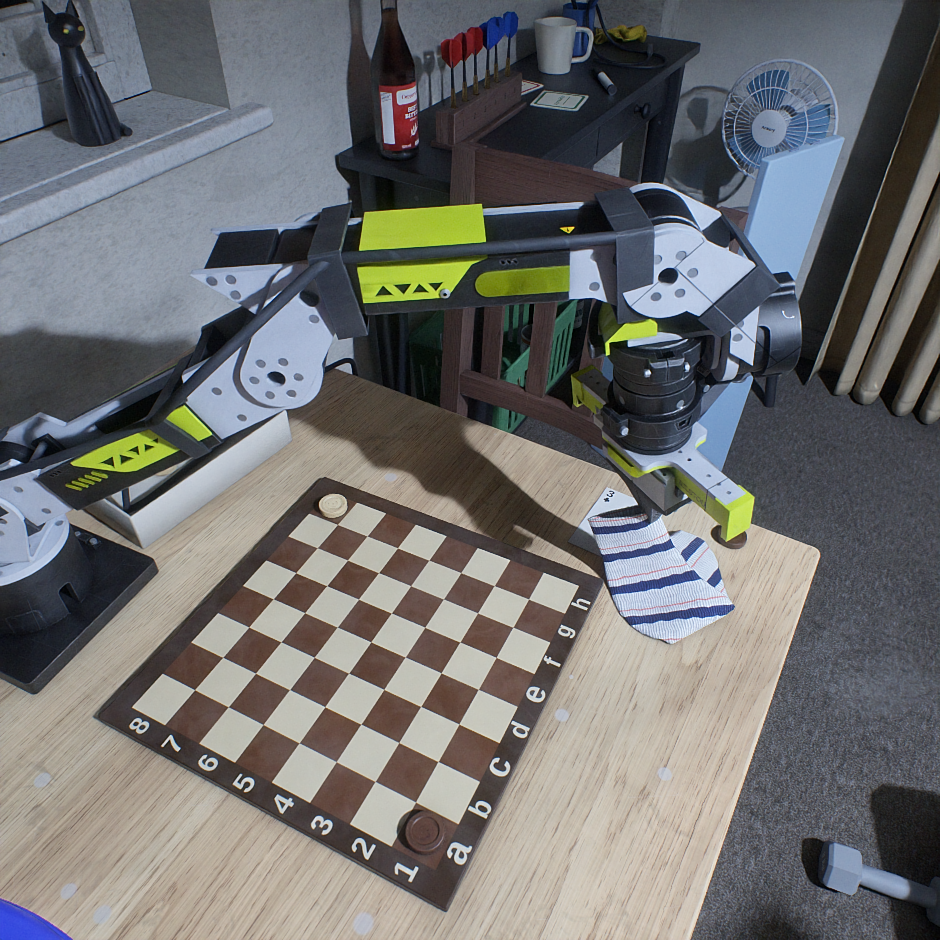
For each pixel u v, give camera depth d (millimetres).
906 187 1864
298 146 1221
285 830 532
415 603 666
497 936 485
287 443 830
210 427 516
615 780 560
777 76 1665
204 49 1041
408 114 1217
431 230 461
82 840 526
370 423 859
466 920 492
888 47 1772
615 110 1494
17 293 905
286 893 503
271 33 1097
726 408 1695
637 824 537
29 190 867
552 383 1851
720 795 553
